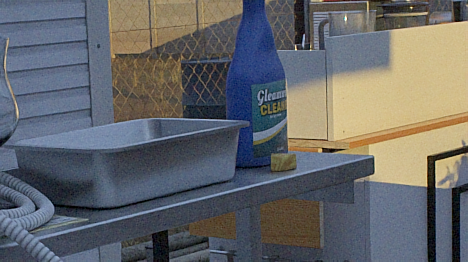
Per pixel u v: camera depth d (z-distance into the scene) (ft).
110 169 4.380
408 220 13.624
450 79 14.327
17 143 4.660
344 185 5.455
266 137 5.221
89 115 6.948
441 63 14.148
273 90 5.231
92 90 6.923
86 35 6.870
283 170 5.096
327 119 12.753
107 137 5.017
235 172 5.131
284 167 5.095
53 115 6.751
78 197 4.465
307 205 12.963
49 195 4.553
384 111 13.366
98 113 6.974
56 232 4.073
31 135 6.639
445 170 14.115
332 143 12.731
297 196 5.621
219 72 29.418
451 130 14.134
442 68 14.174
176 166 4.636
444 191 14.141
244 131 5.192
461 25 14.401
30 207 4.267
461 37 14.426
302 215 13.023
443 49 14.153
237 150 5.222
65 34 6.754
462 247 14.562
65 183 4.487
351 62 12.827
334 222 13.347
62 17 6.727
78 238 4.138
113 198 4.415
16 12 6.487
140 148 4.465
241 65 5.176
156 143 4.469
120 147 4.337
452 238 14.355
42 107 6.679
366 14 13.841
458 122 14.186
